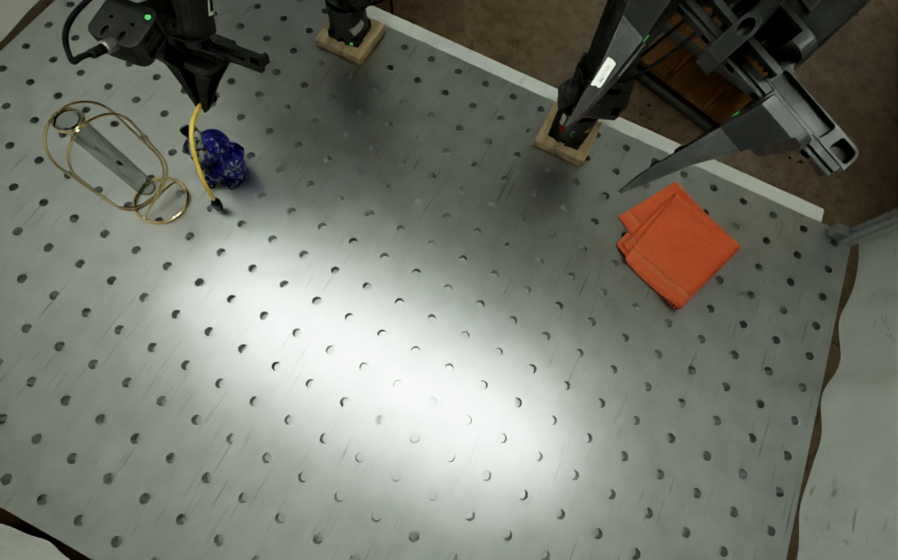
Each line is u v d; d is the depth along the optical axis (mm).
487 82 731
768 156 1850
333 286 607
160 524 508
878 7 2167
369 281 613
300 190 646
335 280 610
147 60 405
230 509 518
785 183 1816
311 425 552
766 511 562
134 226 611
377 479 539
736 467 576
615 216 673
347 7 632
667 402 594
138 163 640
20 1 689
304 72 708
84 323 568
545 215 664
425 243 636
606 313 625
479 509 538
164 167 641
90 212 612
